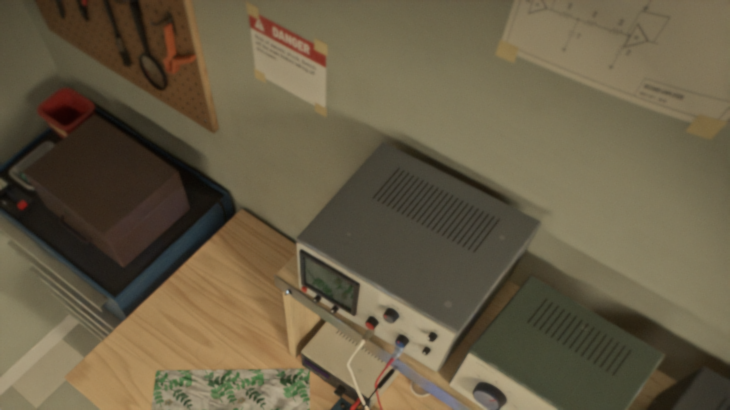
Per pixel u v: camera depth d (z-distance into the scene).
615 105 0.680
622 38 0.629
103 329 1.762
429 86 0.835
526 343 0.783
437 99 0.843
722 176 0.668
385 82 0.884
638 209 0.761
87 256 1.479
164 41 1.163
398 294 0.812
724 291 0.773
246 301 1.426
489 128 0.821
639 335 0.935
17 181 1.588
